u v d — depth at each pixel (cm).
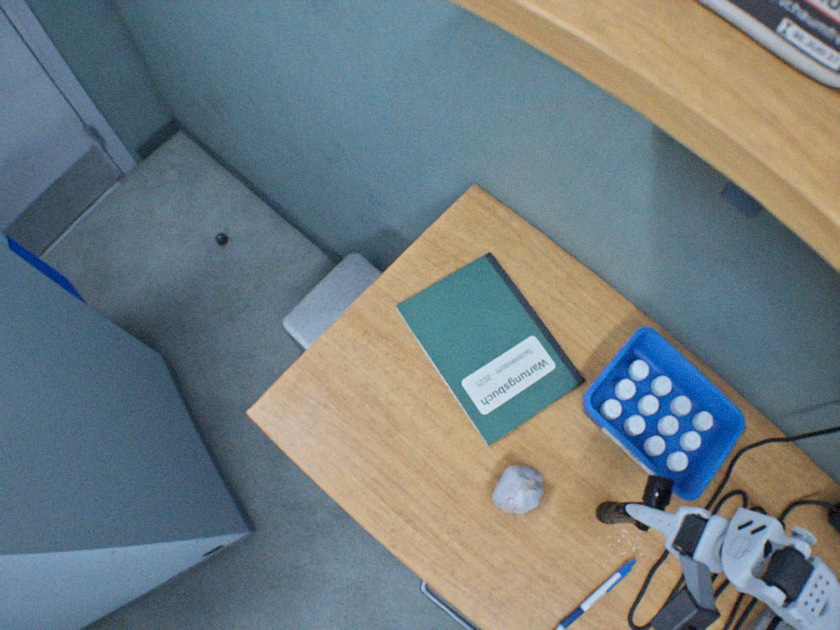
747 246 45.8
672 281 58.7
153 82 160.8
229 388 150.8
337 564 133.9
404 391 64.0
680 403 61.3
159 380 133.4
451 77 59.6
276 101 101.9
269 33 81.0
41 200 152.8
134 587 106.1
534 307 67.9
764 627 47.6
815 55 16.5
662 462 60.4
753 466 60.2
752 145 16.4
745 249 46.3
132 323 157.7
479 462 61.0
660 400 63.1
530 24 19.4
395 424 62.6
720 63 17.9
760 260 45.7
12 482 51.8
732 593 54.6
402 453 61.3
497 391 62.9
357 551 135.3
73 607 87.1
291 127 107.2
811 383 51.3
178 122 178.1
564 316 67.5
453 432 62.2
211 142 167.2
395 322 67.0
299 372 64.7
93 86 141.9
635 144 47.5
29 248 160.2
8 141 128.4
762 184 17.0
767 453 60.8
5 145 128.3
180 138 183.9
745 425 62.2
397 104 72.5
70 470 66.8
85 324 102.5
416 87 66.1
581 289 68.8
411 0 53.1
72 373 84.7
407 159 83.3
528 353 64.5
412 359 65.4
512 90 54.2
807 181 15.9
